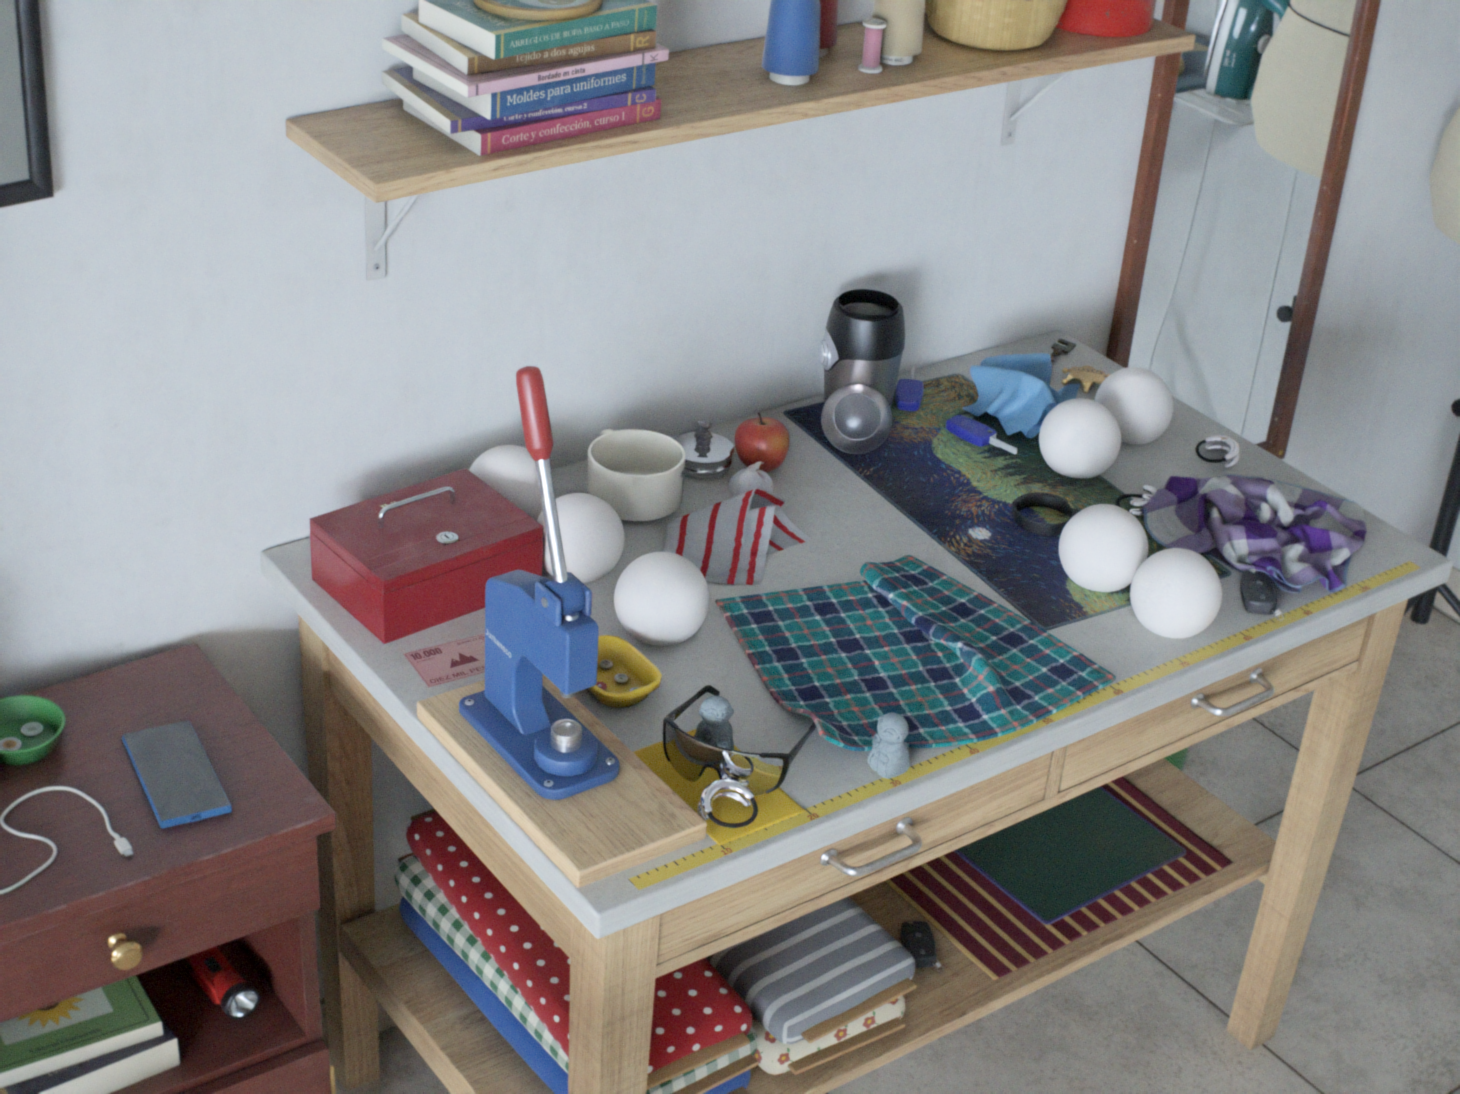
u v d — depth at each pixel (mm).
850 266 2685
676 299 2545
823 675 2213
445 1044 2415
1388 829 3333
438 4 2081
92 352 2125
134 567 2276
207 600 2353
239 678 2431
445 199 2287
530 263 2394
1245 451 2697
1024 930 2640
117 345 2138
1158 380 2675
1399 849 3291
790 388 2726
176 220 2111
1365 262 3341
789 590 2348
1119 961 3040
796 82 2291
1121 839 2799
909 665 2237
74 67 1969
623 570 2370
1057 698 2201
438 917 2462
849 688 2196
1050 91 2745
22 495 2154
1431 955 3078
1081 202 2880
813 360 2726
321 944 2652
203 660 2312
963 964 2582
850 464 2602
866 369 2614
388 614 2204
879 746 2073
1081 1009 2951
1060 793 2290
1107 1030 2917
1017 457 2643
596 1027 2024
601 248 2443
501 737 2044
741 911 2060
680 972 2326
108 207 2060
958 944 2611
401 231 2274
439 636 2239
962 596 2358
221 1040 2265
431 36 2080
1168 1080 2838
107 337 2127
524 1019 2350
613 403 2565
